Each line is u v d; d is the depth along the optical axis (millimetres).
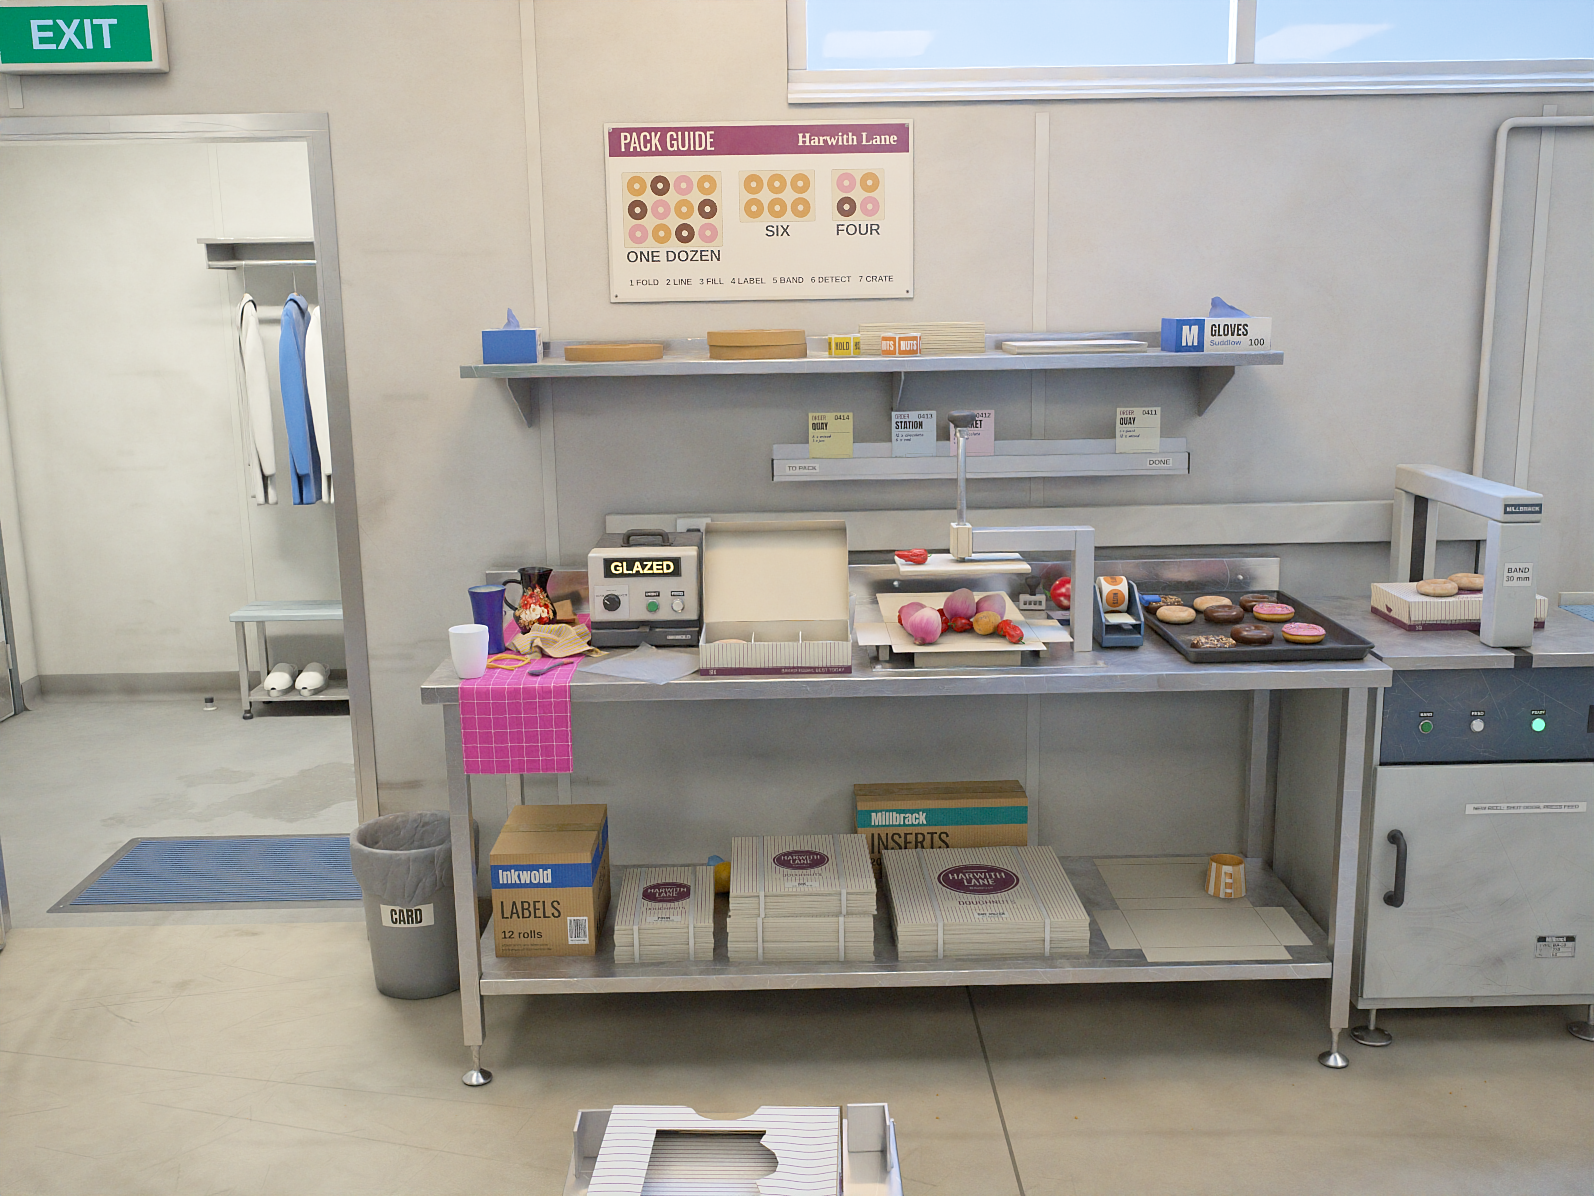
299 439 5776
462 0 3596
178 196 6107
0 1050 3492
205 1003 3708
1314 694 3635
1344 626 3343
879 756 3974
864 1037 3488
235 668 6492
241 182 6100
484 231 3700
